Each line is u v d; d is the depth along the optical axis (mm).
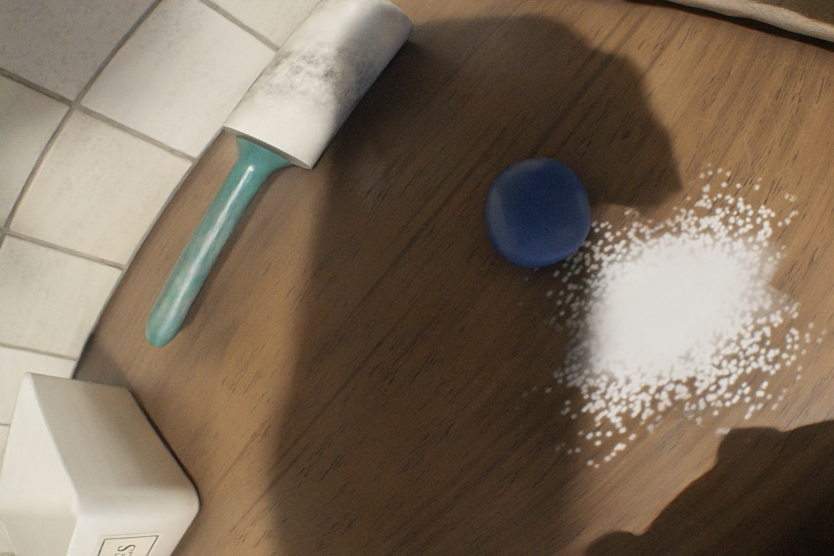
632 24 185
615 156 174
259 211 263
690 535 120
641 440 140
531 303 174
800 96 140
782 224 136
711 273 144
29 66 194
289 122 213
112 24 214
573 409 155
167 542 211
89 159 258
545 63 202
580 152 182
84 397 236
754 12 142
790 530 102
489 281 185
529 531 146
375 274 211
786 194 137
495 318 179
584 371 156
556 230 160
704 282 145
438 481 169
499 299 180
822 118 134
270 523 198
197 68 271
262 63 299
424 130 223
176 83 268
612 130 177
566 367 161
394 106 238
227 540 207
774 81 147
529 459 156
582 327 162
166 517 201
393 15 217
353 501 182
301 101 213
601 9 196
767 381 125
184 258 229
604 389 151
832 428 108
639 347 150
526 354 169
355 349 204
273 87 211
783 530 104
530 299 175
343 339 209
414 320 195
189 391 250
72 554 162
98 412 232
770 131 144
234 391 232
